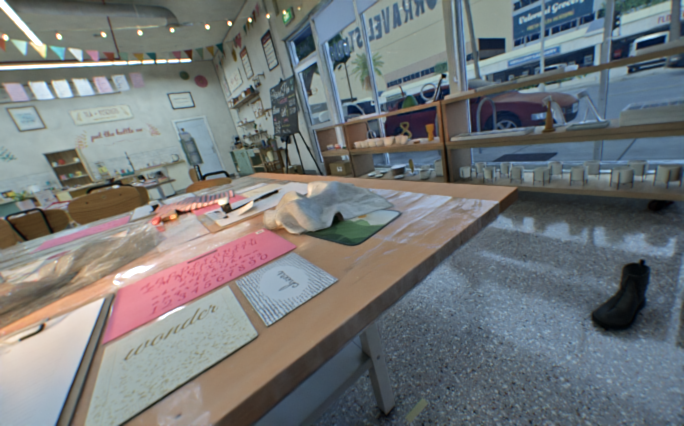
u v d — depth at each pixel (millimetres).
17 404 220
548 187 1948
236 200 878
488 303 1197
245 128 8116
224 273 379
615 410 732
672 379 771
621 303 974
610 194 1690
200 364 222
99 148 6868
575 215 1755
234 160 8891
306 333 233
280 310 270
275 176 1234
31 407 213
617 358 858
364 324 253
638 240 1382
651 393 750
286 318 258
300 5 3981
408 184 615
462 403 831
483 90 2072
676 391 742
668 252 1254
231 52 6751
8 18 4207
